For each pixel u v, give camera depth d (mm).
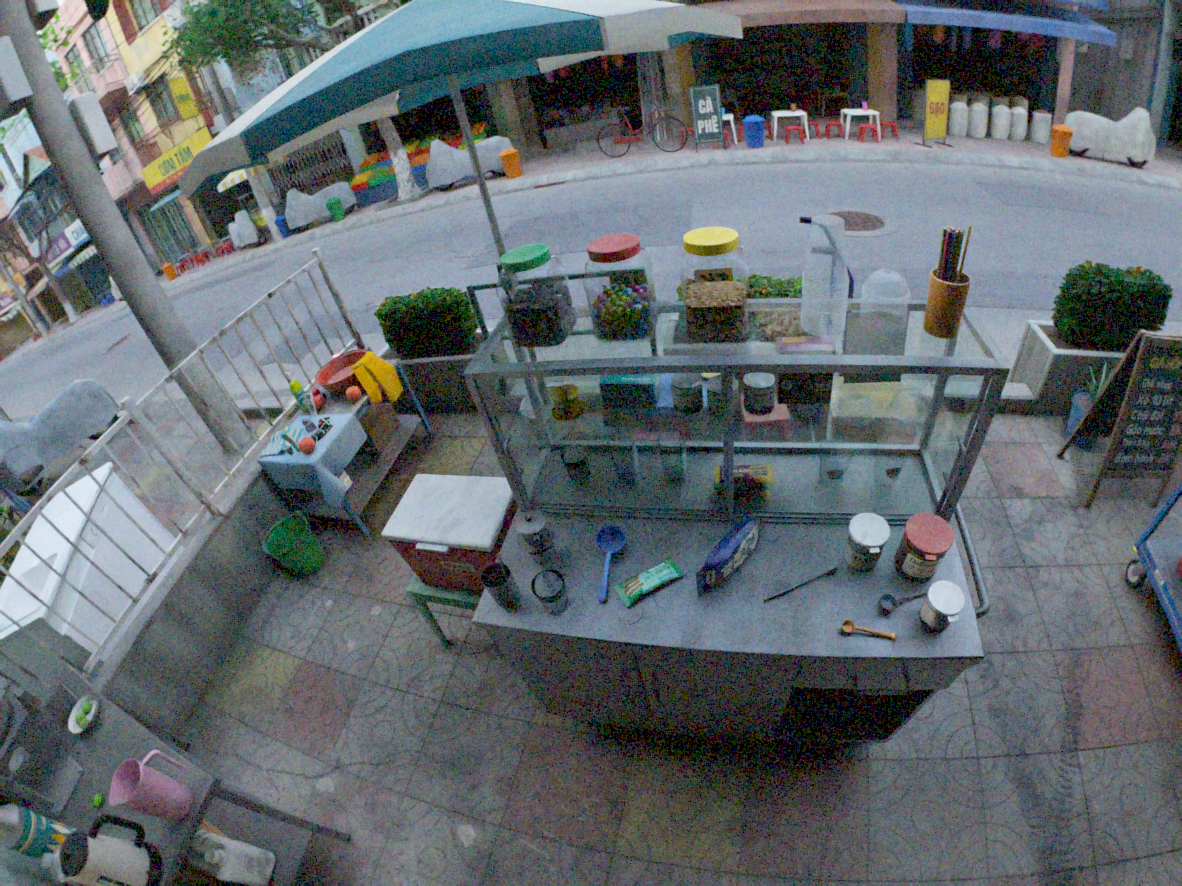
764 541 1153
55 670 1557
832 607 986
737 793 1399
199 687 1993
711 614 1044
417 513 1632
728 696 1151
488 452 2974
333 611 2284
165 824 887
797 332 2475
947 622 846
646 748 1582
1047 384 2133
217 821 1327
